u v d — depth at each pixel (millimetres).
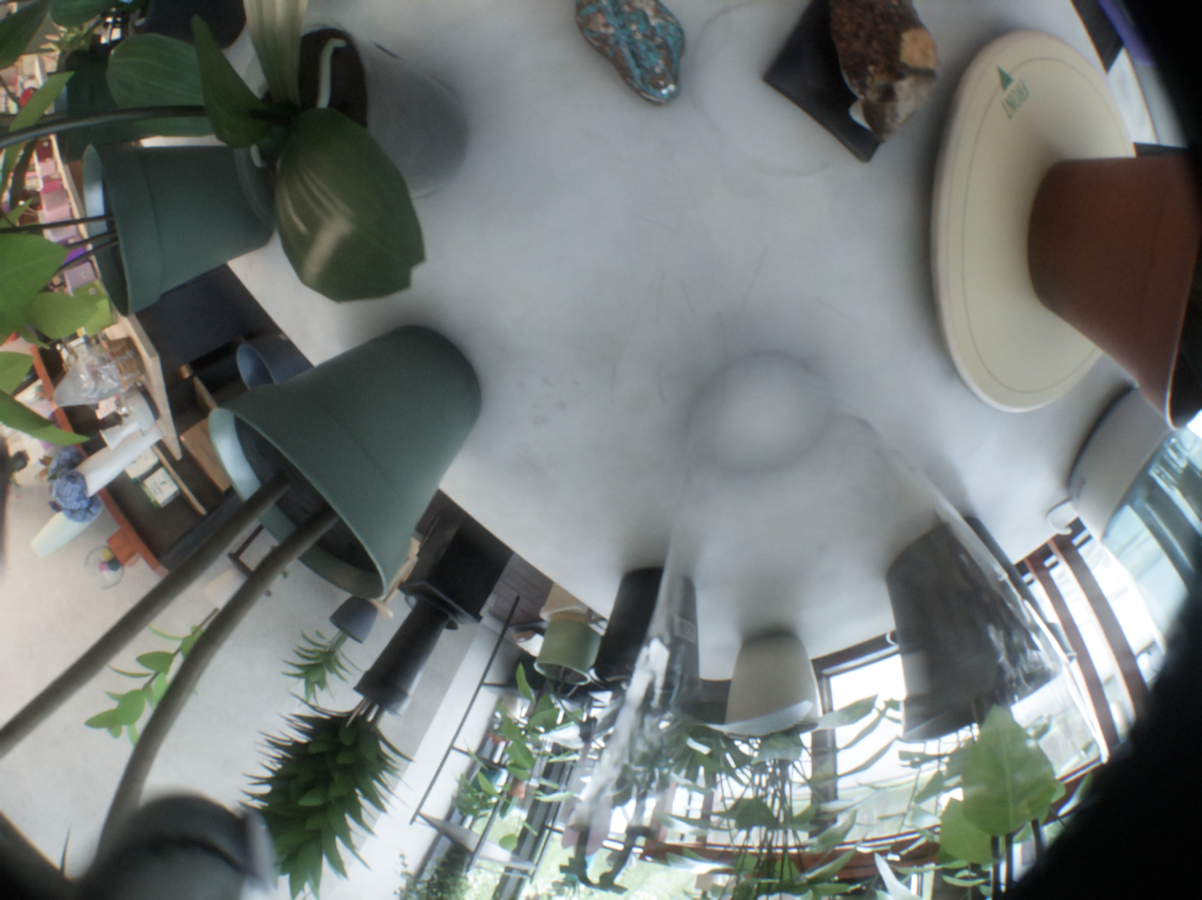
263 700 944
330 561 235
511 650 2081
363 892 582
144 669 700
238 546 1292
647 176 185
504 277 249
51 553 646
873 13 63
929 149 102
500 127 200
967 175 82
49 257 93
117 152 141
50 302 169
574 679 846
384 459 185
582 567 370
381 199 92
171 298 899
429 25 177
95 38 882
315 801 356
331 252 104
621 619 293
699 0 123
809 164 144
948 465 164
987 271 94
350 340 337
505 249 239
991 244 87
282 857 264
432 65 192
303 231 108
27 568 526
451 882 513
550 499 335
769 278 183
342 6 182
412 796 1126
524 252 235
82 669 60
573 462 303
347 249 102
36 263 88
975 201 85
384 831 909
